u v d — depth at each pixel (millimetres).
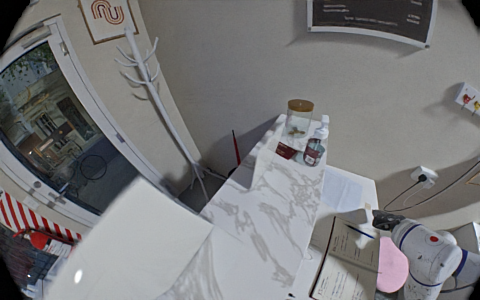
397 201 393
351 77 282
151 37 582
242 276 139
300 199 227
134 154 863
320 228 357
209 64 552
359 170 468
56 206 299
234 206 237
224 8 308
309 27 240
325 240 321
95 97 472
